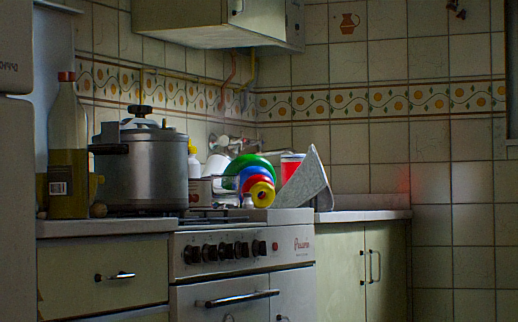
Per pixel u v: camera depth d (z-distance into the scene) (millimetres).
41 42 3253
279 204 3625
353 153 4490
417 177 4397
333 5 4526
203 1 3658
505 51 4287
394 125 4431
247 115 4563
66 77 2392
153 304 2624
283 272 3272
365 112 4475
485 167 4302
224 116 4374
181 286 2716
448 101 4356
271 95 4617
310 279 3458
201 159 4190
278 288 3237
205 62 4238
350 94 4497
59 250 2288
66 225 2265
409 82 4412
